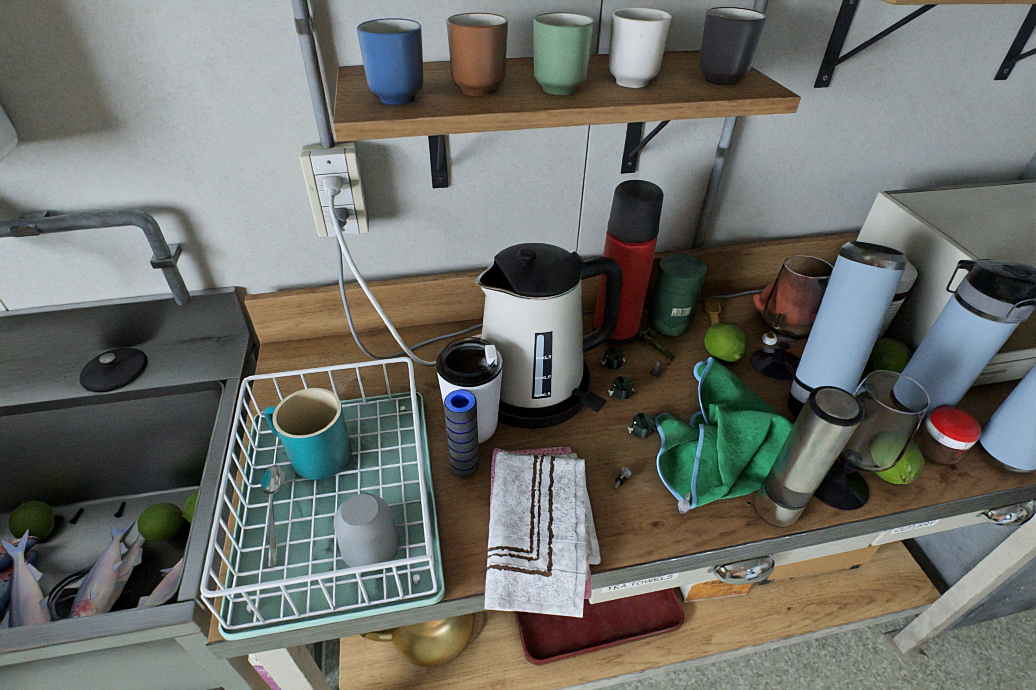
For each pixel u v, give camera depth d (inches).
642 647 47.99
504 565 25.25
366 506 24.63
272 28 27.40
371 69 23.81
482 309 39.08
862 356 30.23
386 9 27.83
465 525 27.89
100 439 36.32
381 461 30.04
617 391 33.74
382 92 24.31
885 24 33.08
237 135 30.33
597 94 26.26
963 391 30.64
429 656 44.91
